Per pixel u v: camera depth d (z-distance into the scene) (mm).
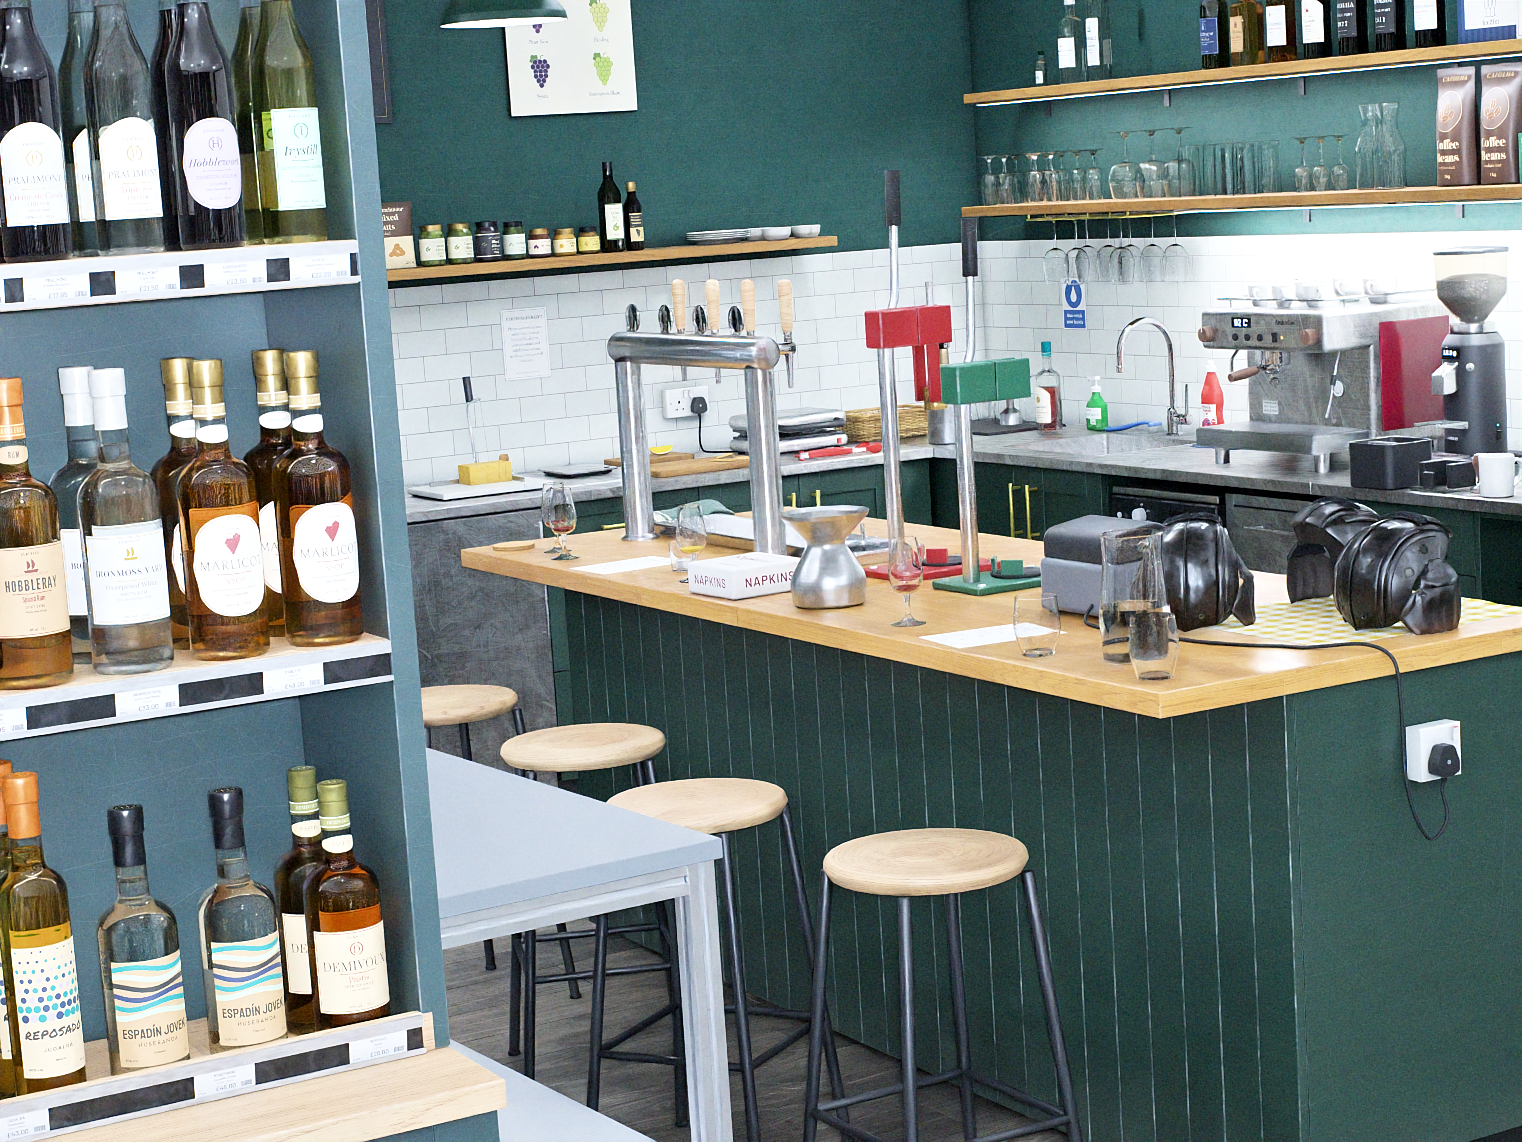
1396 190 7084
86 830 2957
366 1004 2849
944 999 5326
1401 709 4410
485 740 7752
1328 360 7257
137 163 2646
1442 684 4507
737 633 5861
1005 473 8127
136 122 2642
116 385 2676
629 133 8511
